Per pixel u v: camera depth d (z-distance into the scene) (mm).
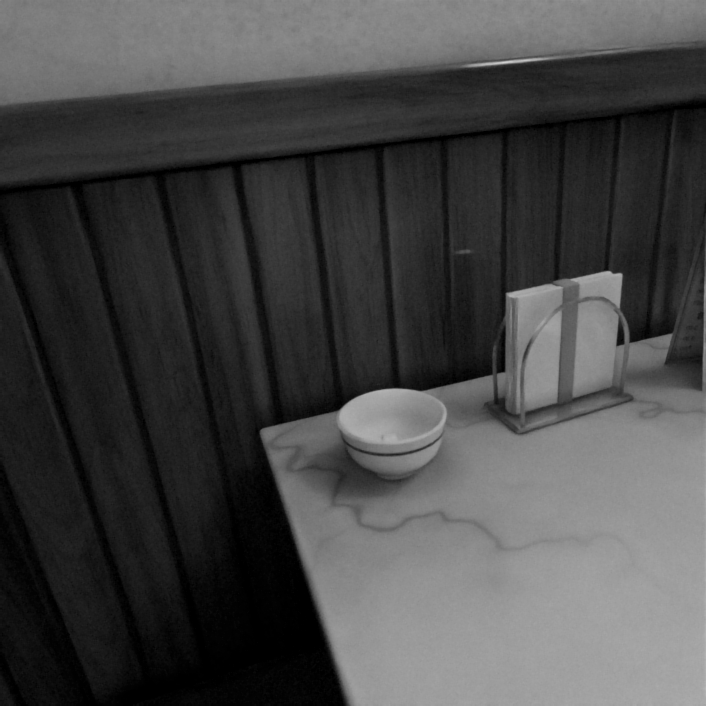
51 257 491
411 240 580
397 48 515
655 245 673
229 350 566
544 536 409
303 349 589
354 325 596
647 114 607
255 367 580
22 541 575
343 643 344
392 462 453
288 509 463
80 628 629
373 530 431
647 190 640
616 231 648
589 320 536
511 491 457
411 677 320
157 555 625
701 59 582
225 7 466
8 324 500
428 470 492
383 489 474
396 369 631
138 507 598
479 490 462
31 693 641
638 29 574
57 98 455
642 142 617
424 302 610
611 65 556
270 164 515
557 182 605
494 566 388
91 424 552
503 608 357
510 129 570
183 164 479
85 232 493
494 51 541
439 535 420
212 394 577
